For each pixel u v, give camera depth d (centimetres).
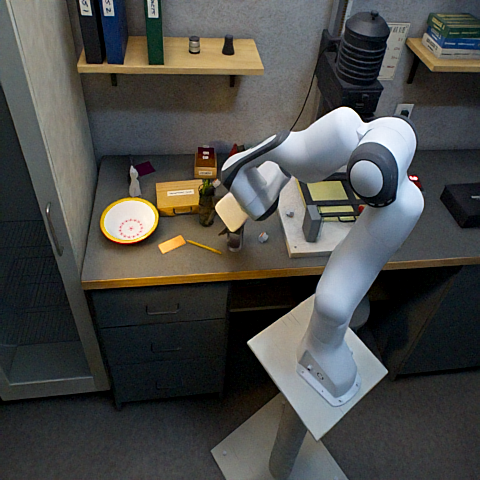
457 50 151.8
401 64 172.4
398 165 76.4
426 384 219.9
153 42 130.7
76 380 186.5
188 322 157.8
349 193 167.1
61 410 196.1
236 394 208.1
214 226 155.0
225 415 200.5
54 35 123.2
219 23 151.8
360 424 202.7
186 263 141.7
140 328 155.9
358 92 131.0
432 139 199.6
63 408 196.8
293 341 131.2
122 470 180.9
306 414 115.7
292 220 156.8
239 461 185.8
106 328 153.0
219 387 193.3
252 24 153.7
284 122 182.0
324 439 196.6
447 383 221.3
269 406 203.8
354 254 92.6
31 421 191.7
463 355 208.3
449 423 206.6
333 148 84.5
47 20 116.8
